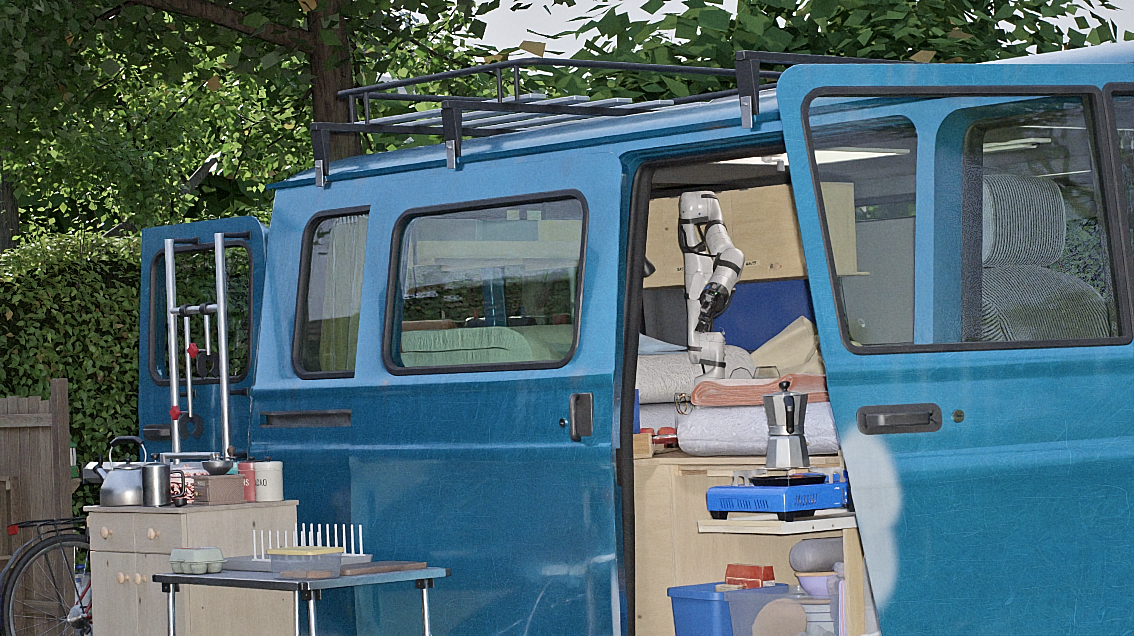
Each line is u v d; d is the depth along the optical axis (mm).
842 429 5194
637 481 7513
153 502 7981
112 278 14216
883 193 8700
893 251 8811
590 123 7594
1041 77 5478
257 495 8027
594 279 7227
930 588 5232
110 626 8110
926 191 6473
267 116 14742
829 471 6521
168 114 34933
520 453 7369
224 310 8770
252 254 8833
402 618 7800
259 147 14771
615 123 7460
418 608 7740
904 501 5223
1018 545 5301
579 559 7197
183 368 14156
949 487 5255
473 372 7565
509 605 7428
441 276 15615
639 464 7396
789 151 5268
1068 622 5329
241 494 7966
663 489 7432
